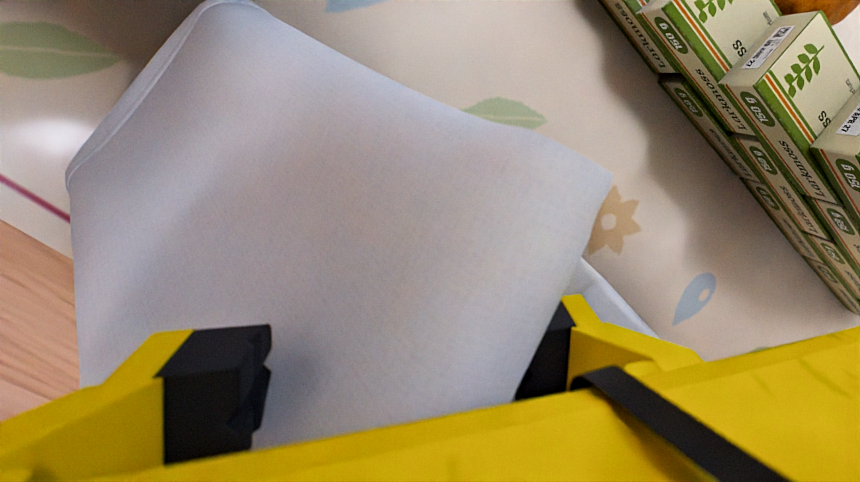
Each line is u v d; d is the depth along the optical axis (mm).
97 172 149
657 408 53
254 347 72
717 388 61
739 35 276
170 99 159
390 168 84
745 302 388
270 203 102
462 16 257
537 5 280
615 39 309
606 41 306
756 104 256
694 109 321
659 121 332
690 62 277
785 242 408
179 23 192
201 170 126
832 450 52
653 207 334
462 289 70
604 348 85
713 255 366
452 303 70
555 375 89
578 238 79
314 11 219
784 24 277
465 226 73
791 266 414
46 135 172
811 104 263
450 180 78
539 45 282
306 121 102
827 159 258
